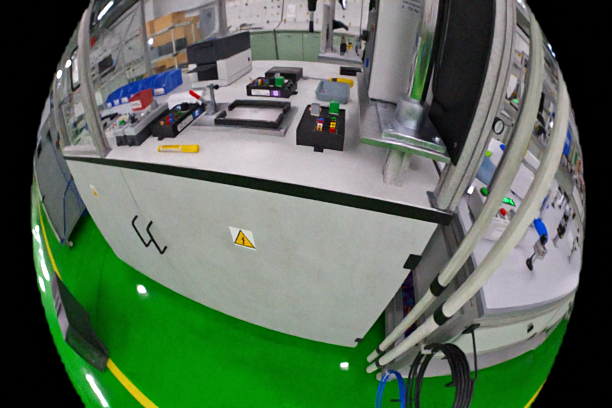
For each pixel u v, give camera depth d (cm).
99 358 67.1
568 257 33.9
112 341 86.7
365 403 86.5
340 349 106.6
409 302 103.8
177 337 102.5
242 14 388.8
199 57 70.2
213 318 113.9
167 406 73.6
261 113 55.1
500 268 38.9
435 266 64.1
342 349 106.6
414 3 27.0
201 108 58.6
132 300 111.1
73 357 54.3
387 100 40.9
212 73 74.4
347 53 199.5
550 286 30.6
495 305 32.8
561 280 29.5
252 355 102.4
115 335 90.5
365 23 359.9
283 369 98.8
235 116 54.1
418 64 26.5
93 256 125.9
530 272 36.3
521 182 55.0
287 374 97.1
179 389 82.6
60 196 100.6
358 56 190.6
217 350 101.8
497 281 36.6
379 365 74.0
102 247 134.4
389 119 33.8
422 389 87.3
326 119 48.9
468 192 57.3
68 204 115.9
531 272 36.2
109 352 80.5
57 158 88.1
